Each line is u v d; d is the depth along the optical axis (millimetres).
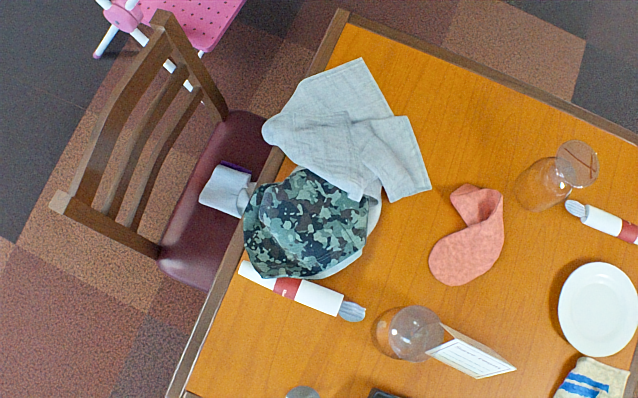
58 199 800
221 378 833
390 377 843
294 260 869
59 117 1711
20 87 1732
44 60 1758
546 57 1832
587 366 837
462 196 881
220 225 1183
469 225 892
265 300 865
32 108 1715
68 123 1707
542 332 868
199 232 1177
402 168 899
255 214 880
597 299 875
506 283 885
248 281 871
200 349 843
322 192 875
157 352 1551
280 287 846
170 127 1057
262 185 871
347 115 938
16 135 1691
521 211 916
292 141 901
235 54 1784
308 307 865
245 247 863
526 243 903
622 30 1880
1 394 1494
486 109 958
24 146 1683
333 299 840
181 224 1180
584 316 867
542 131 953
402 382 842
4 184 1650
